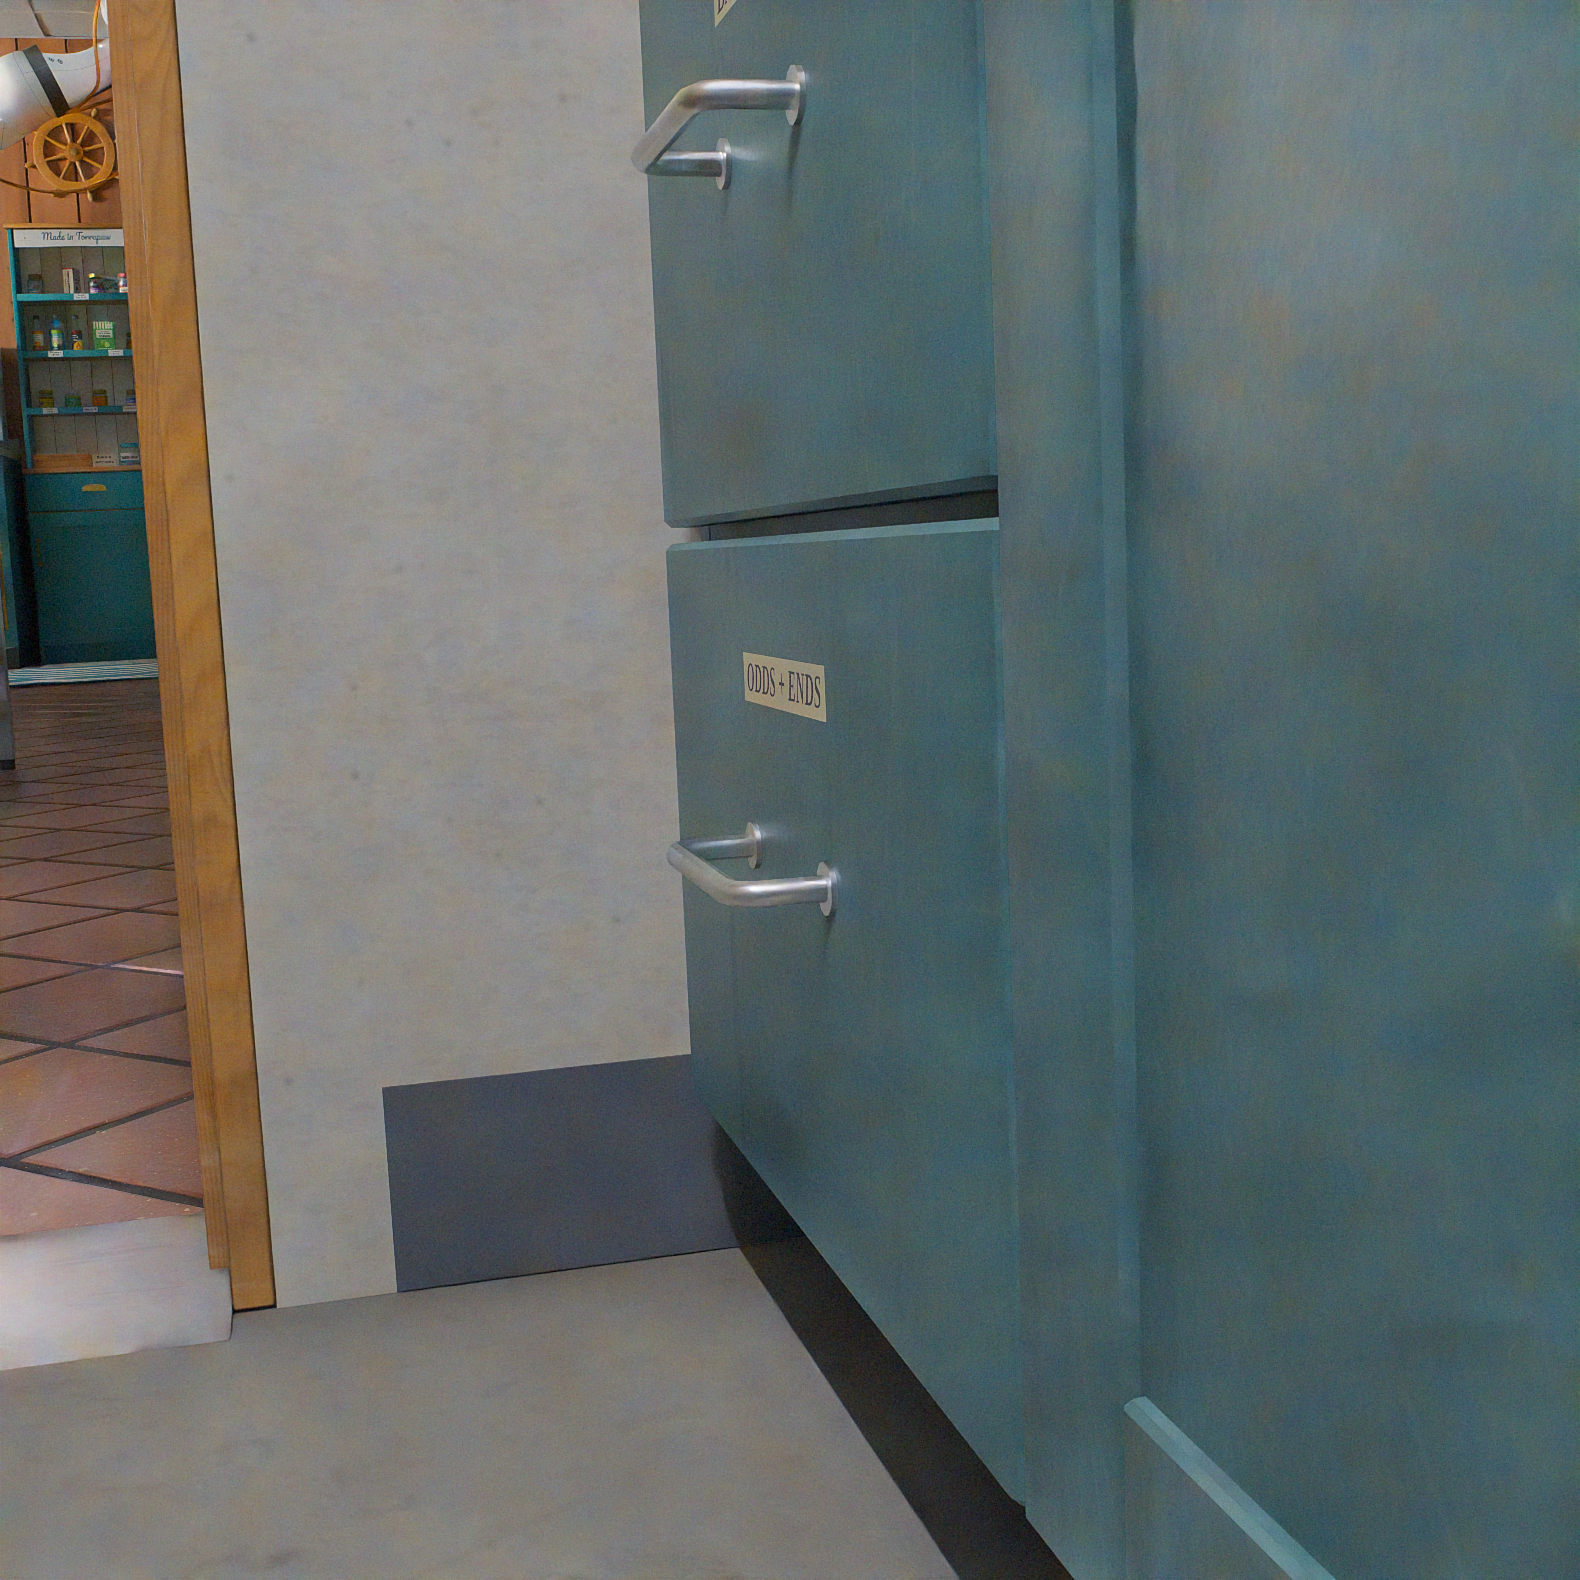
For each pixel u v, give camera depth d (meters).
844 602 0.562
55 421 8.123
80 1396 0.771
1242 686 0.338
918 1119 0.528
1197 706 0.356
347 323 0.818
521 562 0.849
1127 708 0.386
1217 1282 0.365
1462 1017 0.280
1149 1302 0.397
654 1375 0.771
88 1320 0.837
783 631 0.635
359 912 0.847
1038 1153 0.439
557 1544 0.640
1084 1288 0.417
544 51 0.826
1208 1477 0.367
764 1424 0.723
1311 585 0.313
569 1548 0.637
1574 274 0.243
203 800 0.824
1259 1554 0.344
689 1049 0.894
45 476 7.852
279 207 0.805
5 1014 1.473
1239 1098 0.351
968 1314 0.497
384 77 0.810
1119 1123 0.396
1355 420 0.296
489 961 0.865
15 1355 0.810
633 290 0.848
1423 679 0.283
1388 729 0.293
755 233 0.633
